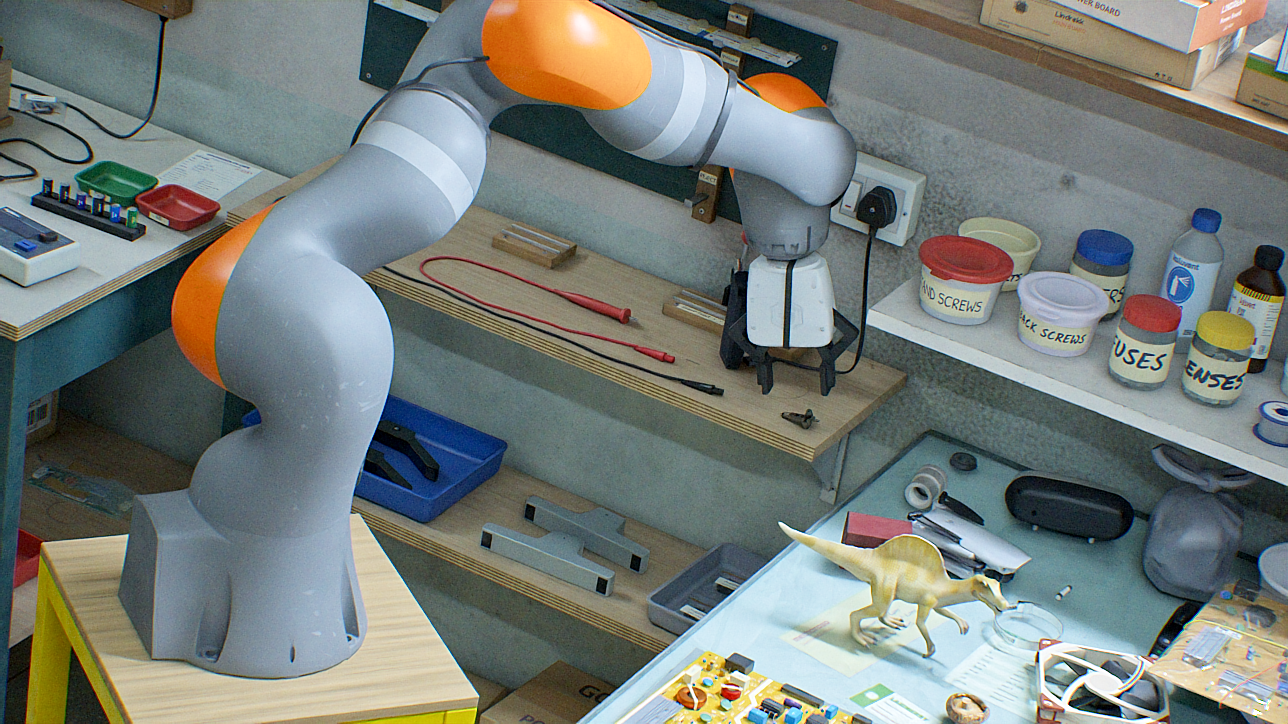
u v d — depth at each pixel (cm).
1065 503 386.5
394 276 410.0
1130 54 356.0
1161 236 384.2
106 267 413.3
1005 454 405.2
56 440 471.4
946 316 377.3
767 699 344.9
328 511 342.9
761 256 385.5
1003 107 388.6
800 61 399.4
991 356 371.9
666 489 433.0
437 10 423.6
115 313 425.0
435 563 457.4
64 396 481.7
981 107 390.0
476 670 460.6
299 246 337.3
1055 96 384.7
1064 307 371.5
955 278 373.7
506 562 422.4
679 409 427.4
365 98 435.1
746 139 365.7
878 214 394.5
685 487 431.3
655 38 360.4
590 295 413.7
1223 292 382.8
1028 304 372.2
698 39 405.5
